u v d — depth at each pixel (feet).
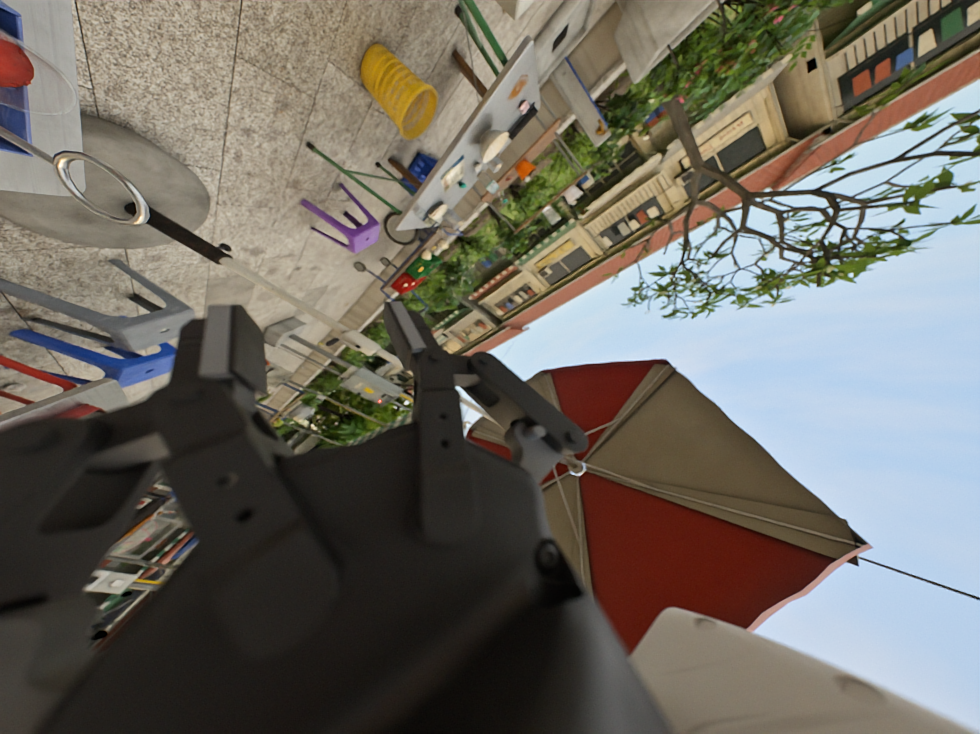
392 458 0.191
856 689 0.169
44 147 0.898
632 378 5.162
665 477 3.563
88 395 2.209
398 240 7.261
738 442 3.050
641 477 3.864
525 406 0.267
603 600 2.875
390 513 0.166
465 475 0.176
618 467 4.303
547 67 5.816
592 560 3.347
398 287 8.942
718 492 2.968
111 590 4.354
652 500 3.476
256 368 0.246
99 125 1.868
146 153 2.073
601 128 6.359
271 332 7.759
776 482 2.600
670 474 3.526
